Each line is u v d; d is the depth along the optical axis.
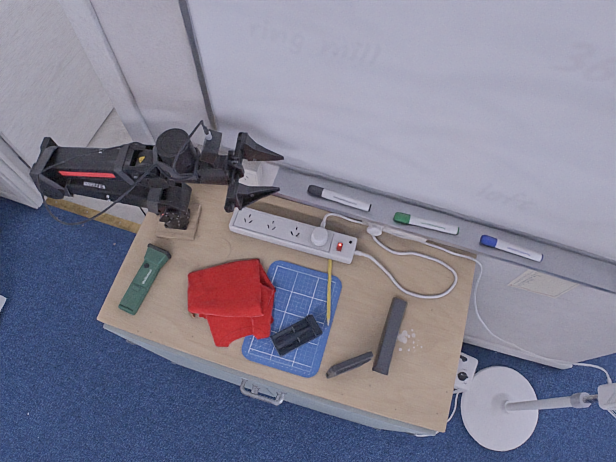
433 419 0.899
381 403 0.911
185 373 1.728
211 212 1.086
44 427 1.615
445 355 0.955
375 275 1.029
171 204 0.930
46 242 1.941
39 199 1.995
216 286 0.985
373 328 0.978
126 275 1.014
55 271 1.886
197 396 1.693
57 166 0.823
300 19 0.594
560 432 1.650
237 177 0.817
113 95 0.907
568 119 0.595
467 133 0.695
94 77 2.014
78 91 1.944
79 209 2.010
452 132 0.704
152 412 1.661
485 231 0.913
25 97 1.652
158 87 0.859
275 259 1.040
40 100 1.737
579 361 1.629
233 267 1.010
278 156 0.830
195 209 1.074
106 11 0.700
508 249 0.883
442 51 0.568
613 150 0.614
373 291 1.013
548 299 1.193
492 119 0.649
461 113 0.660
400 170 0.847
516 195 0.798
